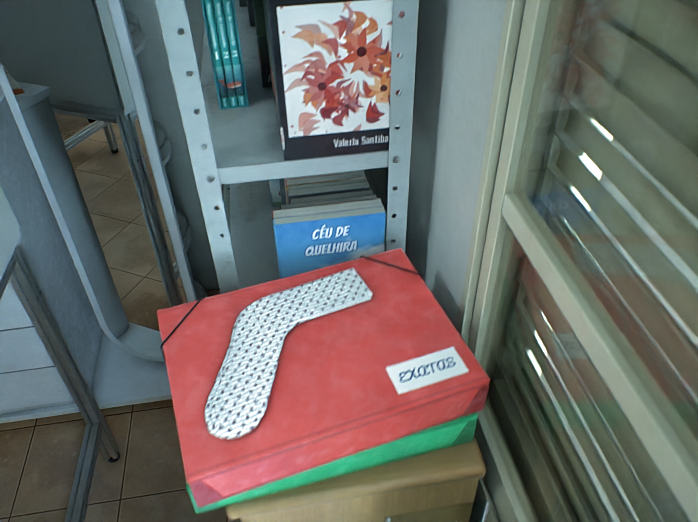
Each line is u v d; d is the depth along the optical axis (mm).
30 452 1934
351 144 813
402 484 718
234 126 892
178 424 648
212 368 705
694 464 396
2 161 1560
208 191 822
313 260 937
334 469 710
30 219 1692
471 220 741
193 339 739
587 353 504
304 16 693
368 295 782
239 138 863
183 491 1820
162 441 1955
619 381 459
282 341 726
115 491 1825
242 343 723
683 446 406
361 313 767
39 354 1811
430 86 848
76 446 1947
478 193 692
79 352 1951
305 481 710
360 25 711
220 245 885
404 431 691
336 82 752
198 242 2230
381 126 803
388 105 784
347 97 768
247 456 619
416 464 733
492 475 802
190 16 1709
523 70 557
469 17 663
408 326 749
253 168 812
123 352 2150
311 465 666
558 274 541
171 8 662
